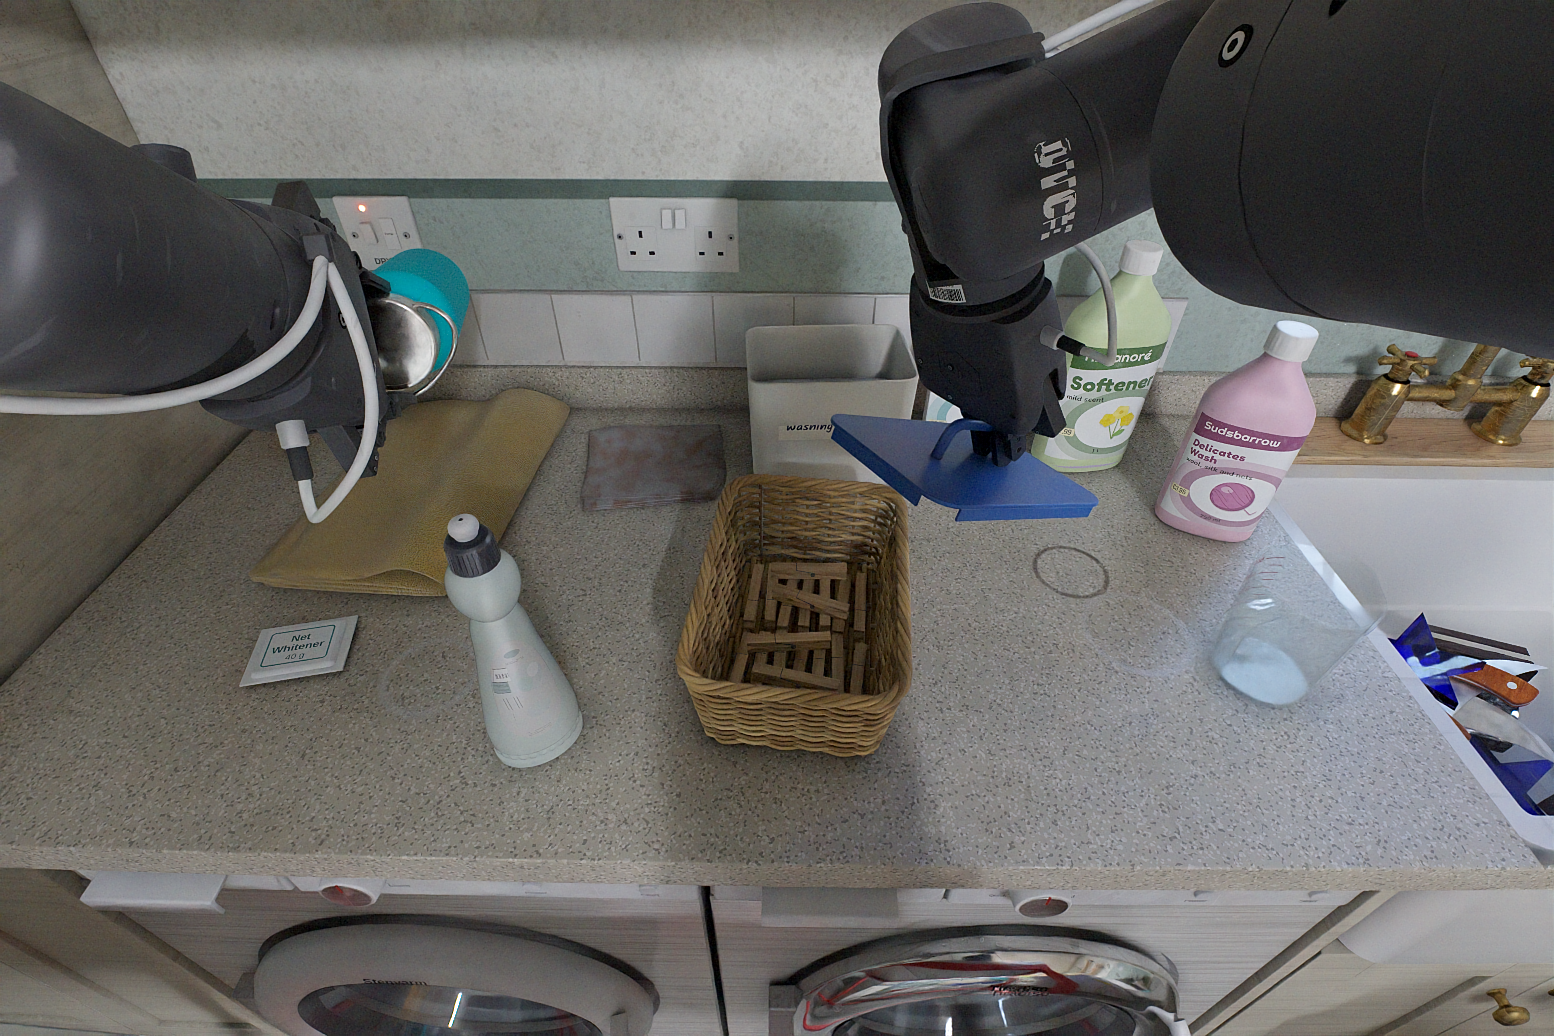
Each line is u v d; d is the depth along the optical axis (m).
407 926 0.707
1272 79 0.140
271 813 0.544
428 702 0.621
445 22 0.712
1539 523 0.932
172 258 0.195
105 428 0.748
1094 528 0.799
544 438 0.889
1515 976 0.772
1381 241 0.126
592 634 0.680
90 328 0.176
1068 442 0.844
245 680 0.628
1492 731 0.823
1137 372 0.788
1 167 0.156
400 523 0.764
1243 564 0.757
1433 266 0.120
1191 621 0.696
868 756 0.585
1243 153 0.148
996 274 0.305
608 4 0.702
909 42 0.337
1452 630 0.931
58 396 0.698
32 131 0.161
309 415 0.319
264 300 0.244
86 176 0.168
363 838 0.530
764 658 0.634
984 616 0.700
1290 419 0.680
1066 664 0.656
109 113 0.745
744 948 0.755
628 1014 0.790
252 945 0.774
